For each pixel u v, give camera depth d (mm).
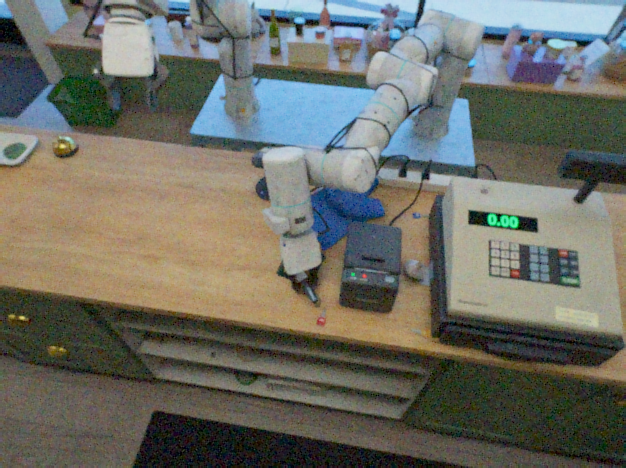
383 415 1692
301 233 1030
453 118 1702
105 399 1830
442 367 1197
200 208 1313
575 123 2730
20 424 1767
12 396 1838
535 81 2590
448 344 1036
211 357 1571
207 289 1130
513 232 1011
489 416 1445
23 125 3018
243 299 1112
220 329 1366
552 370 1001
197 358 1570
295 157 911
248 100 1673
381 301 1037
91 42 2880
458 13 4161
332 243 1222
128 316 1394
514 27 2686
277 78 2821
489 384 1215
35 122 3041
